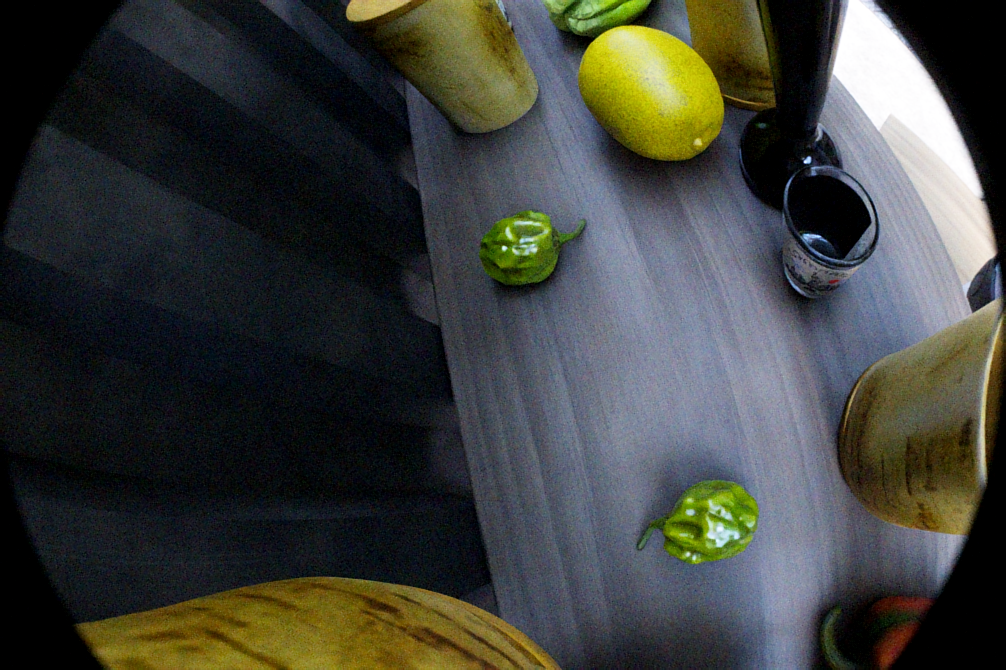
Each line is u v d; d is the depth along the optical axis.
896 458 0.107
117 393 0.108
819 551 0.165
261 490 0.152
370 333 0.224
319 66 0.261
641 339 0.232
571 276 0.257
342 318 0.207
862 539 0.155
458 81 0.254
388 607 0.055
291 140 0.206
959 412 0.068
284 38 0.229
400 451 0.245
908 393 0.107
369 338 0.222
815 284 0.173
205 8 0.171
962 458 0.063
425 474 0.257
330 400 0.204
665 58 0.184
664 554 0.201
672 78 0.184
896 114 0.907
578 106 0.282
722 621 0.178
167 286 0.122
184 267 0.130
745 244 0.218
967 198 0.254
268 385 0.171
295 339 0.175
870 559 0.149
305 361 0.179
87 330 0.098
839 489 0.169
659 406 0.221
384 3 0.195
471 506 0.255
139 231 0.113
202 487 0.127
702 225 0.230
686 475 0.207
